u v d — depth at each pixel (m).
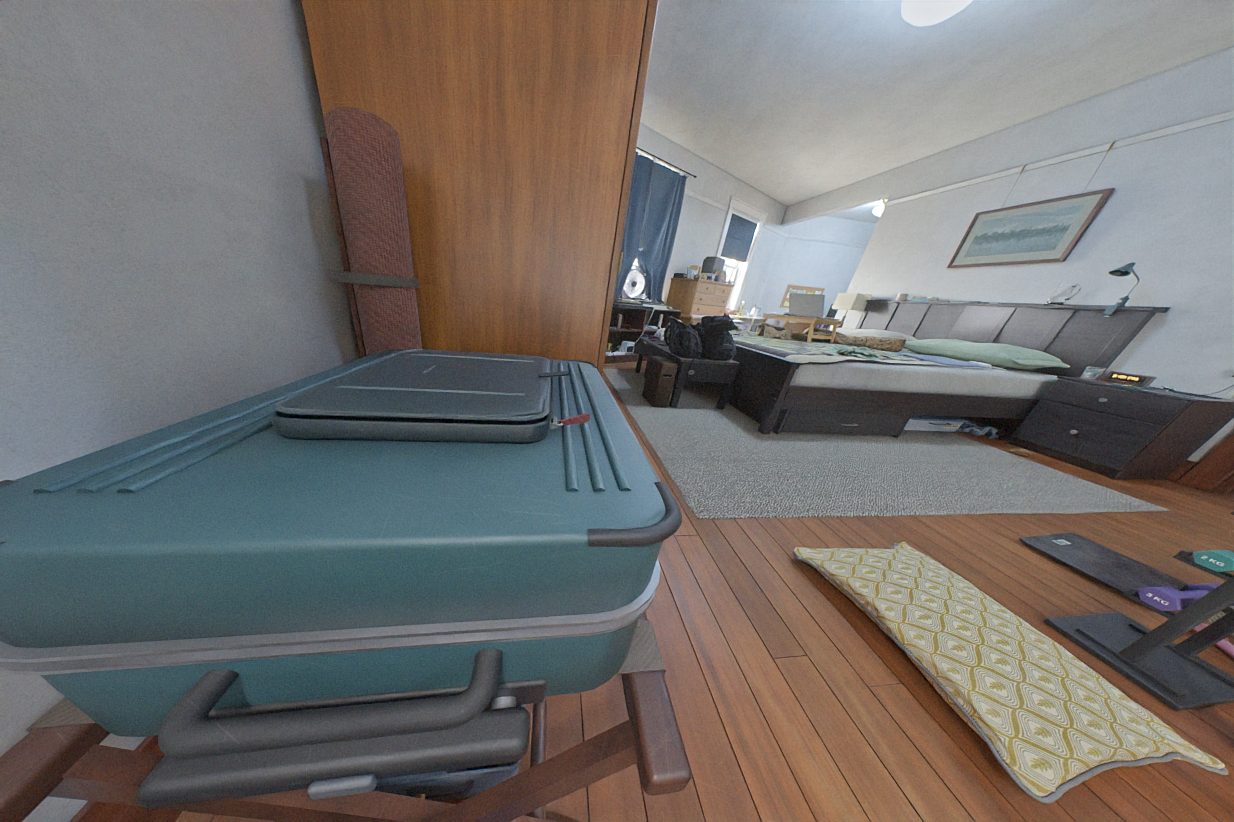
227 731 0.178
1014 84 2.350
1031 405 2.298
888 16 1.917
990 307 2.807
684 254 4.519
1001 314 2.735
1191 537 1.415
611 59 0.659
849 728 0.646
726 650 0.771
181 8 0.427
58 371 0.341
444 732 0.227
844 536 1.212
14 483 0.194
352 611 0.196
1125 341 2.138
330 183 0.611
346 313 0.815
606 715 0.631
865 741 0.628
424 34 0.611
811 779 0.570
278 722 0.184
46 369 0.333
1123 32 1.881
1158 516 1.564
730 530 1.186
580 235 0.796
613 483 0.252
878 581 0.896
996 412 2.288
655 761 0.245
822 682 0.722
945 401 2.183
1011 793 0.576
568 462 0.271
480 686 0.209
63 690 0.201
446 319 0.846
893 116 2.843
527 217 0.765
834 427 2.171
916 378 2.123
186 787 0.194
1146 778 0.612
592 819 0.504
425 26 0.607
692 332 2.256
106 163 0.367
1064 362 2.385
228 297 0.515
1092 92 2.356
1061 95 2.414
